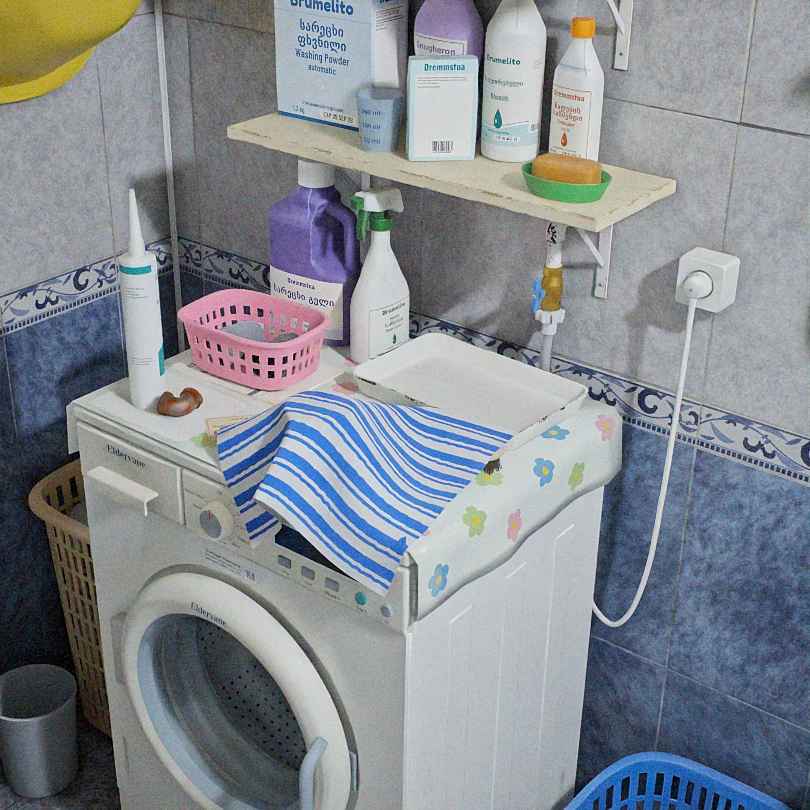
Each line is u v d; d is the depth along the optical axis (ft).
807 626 6.299
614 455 6.205
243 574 5.824
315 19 6.355
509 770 6.463
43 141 7.148
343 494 5.294
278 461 5.267
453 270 6.861
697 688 6.855
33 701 7.956
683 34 5.621
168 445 5.837
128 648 6.370
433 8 6.082
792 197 5.579
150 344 5.951
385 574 5.161
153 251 8.032
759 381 5.991
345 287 6.584
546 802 6.971
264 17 7.045
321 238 6.577
